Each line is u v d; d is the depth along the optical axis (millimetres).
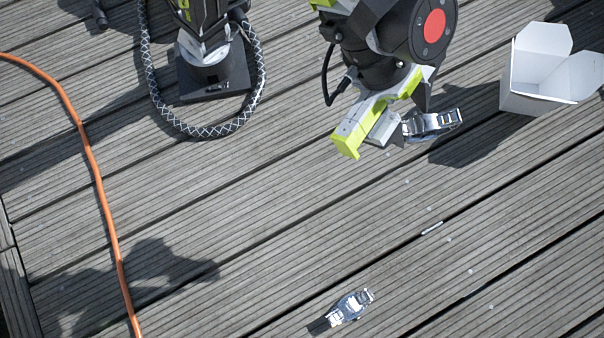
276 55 909
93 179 813
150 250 762
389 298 726
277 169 814
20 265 759
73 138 845
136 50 918
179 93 860
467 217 775
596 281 731
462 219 774
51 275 762
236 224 776
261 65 875
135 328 706
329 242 762
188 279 747
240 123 832
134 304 729
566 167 807
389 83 435
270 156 824
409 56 341
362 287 733
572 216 772
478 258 748
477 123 852
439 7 337
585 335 700
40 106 872
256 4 958
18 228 780
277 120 852
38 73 892
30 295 742
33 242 770
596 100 857
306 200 791
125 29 940
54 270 753
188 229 775
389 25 338
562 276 735
